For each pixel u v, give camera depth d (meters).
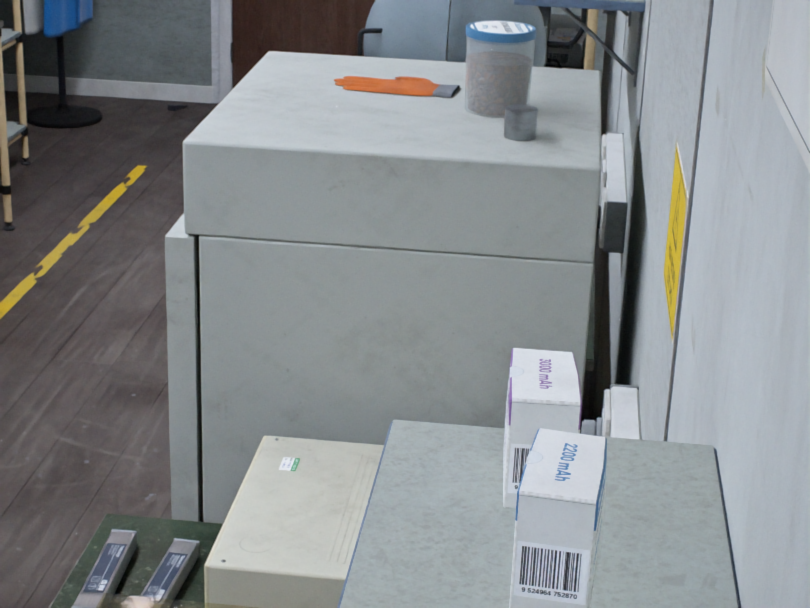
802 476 0.671
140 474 3.871
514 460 0.911
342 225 2.037
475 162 1.985
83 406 4.225
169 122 7.024
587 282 2.026
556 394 0.905
